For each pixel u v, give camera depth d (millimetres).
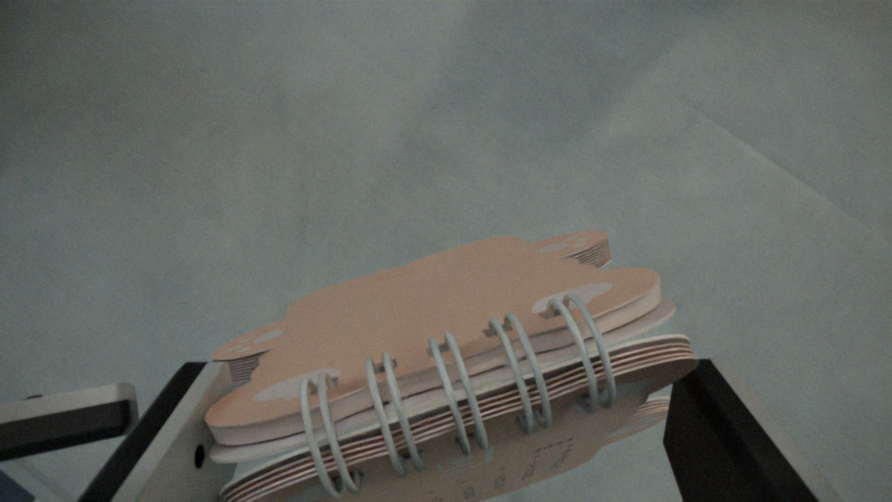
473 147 373
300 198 369
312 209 368
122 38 379
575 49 380
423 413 93
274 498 95
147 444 95
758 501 87
